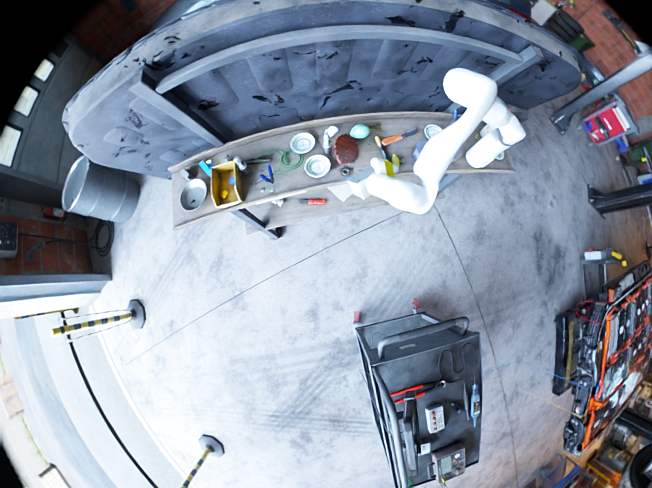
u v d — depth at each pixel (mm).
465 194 1774
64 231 1118
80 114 195
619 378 1062
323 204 1329
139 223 1575
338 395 1770
